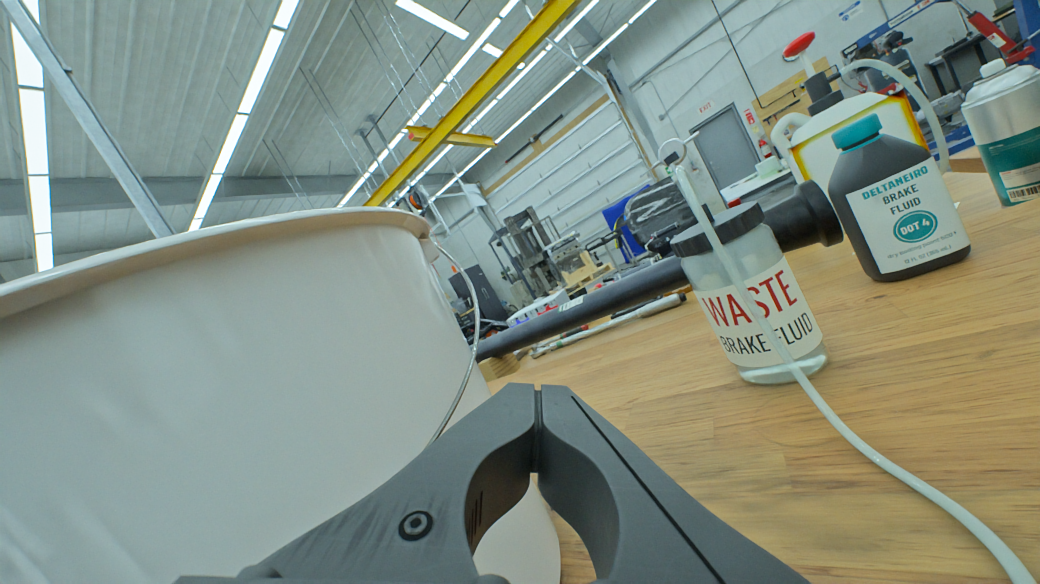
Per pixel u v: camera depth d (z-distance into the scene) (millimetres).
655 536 56
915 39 5561
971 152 726
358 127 5721
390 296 180
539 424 88
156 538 116
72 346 109
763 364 287
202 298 125
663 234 3703
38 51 1424
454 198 10672
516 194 9565
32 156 3097
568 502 81
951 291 290
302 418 137
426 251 279
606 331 878
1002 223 343
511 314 10498
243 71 3815
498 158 9545
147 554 116
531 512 223
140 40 3076
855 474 192
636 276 679
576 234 5307
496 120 8096
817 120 637
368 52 4429
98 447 111
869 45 5489
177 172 4662
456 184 9702
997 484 157
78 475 110
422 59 5032
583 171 8524
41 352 107
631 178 8074
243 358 129
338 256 162
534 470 91
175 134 4092
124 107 3530
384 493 61
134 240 5505
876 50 5473
